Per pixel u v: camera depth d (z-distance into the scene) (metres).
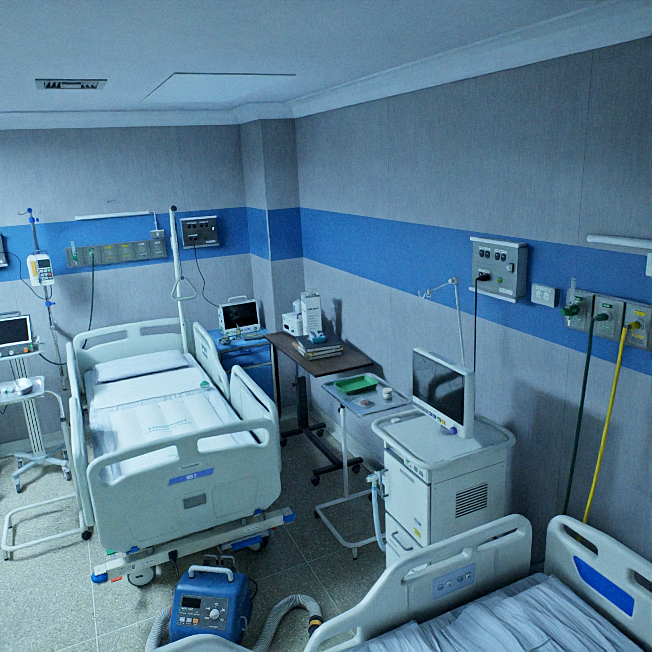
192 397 3.728
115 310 4.638
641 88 1.796
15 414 4.505
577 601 1.830
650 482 2.000
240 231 4.923
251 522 2.940
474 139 2.543
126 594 2.981
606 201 1.978
